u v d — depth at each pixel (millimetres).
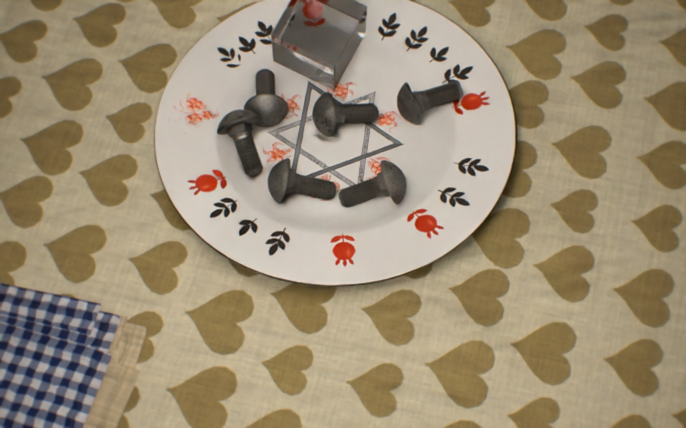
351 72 1035
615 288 947
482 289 948
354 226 960
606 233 969
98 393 906
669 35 1060
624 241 966
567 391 908
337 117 991
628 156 1002
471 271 955
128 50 1058
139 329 934
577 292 946
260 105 988
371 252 940
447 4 1077
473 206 956
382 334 931
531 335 929
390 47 1034
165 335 933
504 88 1006
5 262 963
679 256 959
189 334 933
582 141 1010
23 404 898
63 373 909
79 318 935
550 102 1028
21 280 956
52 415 894
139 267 960
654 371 914
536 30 1063
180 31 1067
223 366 920
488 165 974
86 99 1035
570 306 940
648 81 1037
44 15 1077
